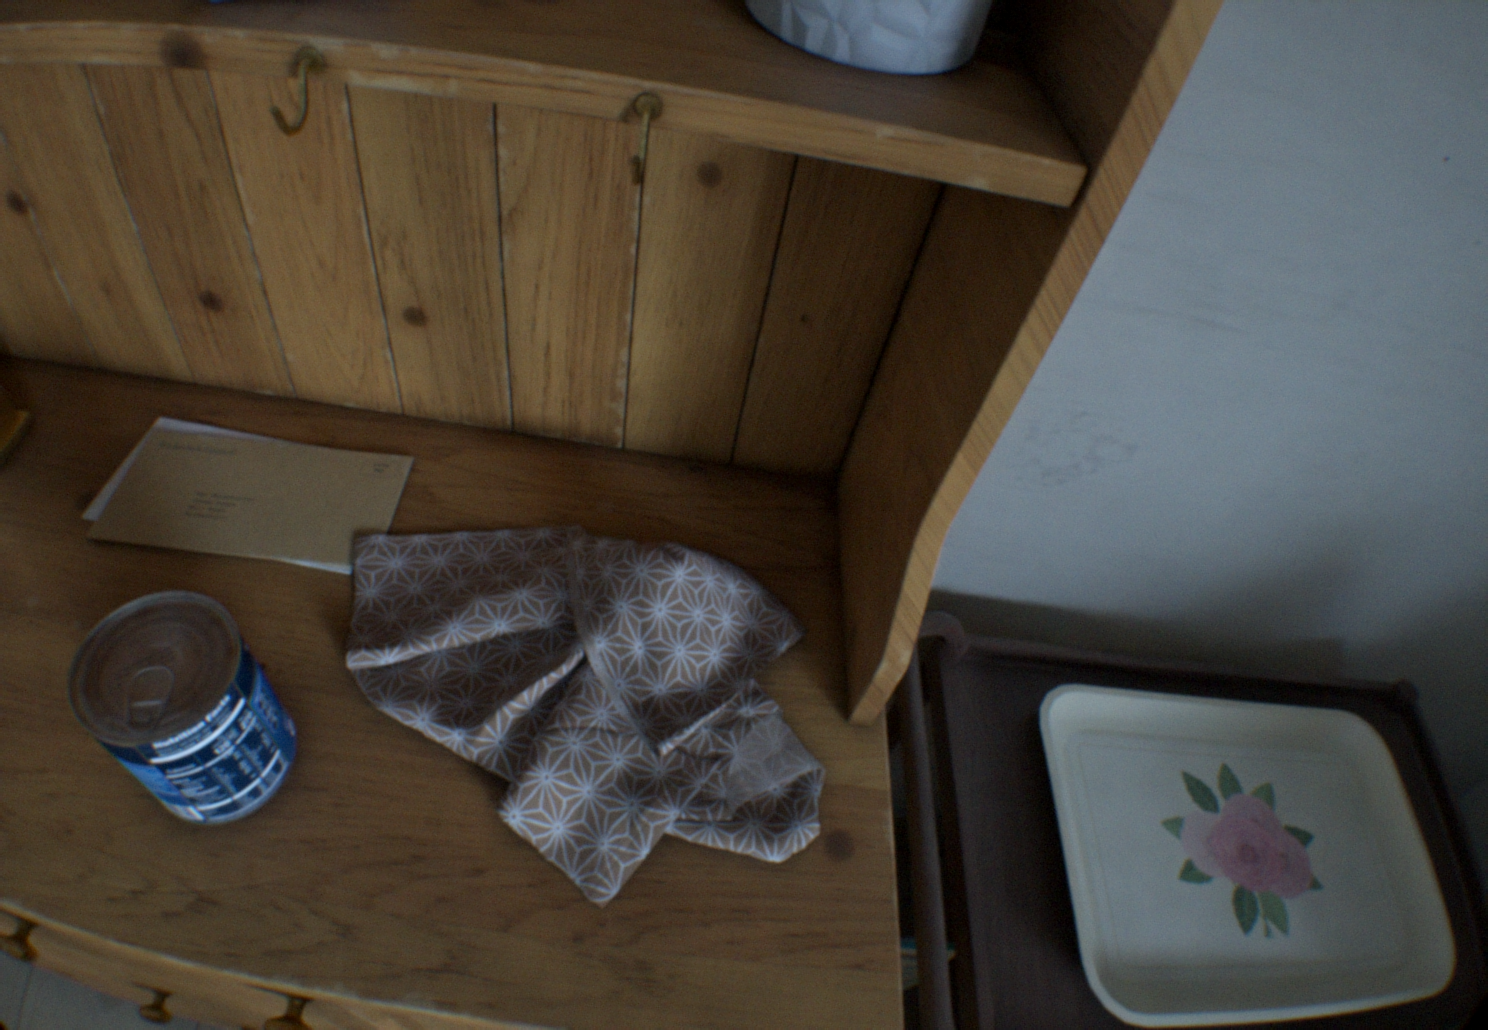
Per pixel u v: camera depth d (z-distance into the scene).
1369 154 0.475
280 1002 0.543
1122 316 0.586
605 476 0.649
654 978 0.409
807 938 0.435
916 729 0.649
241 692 0.382
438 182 0.503
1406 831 0.689
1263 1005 0.569
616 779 0.468
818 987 0.418
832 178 0.487
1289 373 0.612
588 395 0.630
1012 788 0.698
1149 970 0.597
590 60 0.285
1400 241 0.517
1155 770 0.726
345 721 0.477
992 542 0.788
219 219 0.528
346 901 0.408
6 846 0.382
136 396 0.626
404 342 0.602
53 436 0.583
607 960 0.412
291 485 0.587
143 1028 0.962
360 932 0.399
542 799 0.449
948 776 0.686
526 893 0.429
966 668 0.778
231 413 0.631
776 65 0.310
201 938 0.380
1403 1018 0.578
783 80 0.300
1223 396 0.634
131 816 0.413
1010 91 0.338
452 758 0.474
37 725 0.434
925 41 0.316
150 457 0.582
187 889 0.394
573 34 0.302
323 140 0.484
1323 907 0.648
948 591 0.853
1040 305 0.332
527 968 0.402
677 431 0.653
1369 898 0.657
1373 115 0.456
